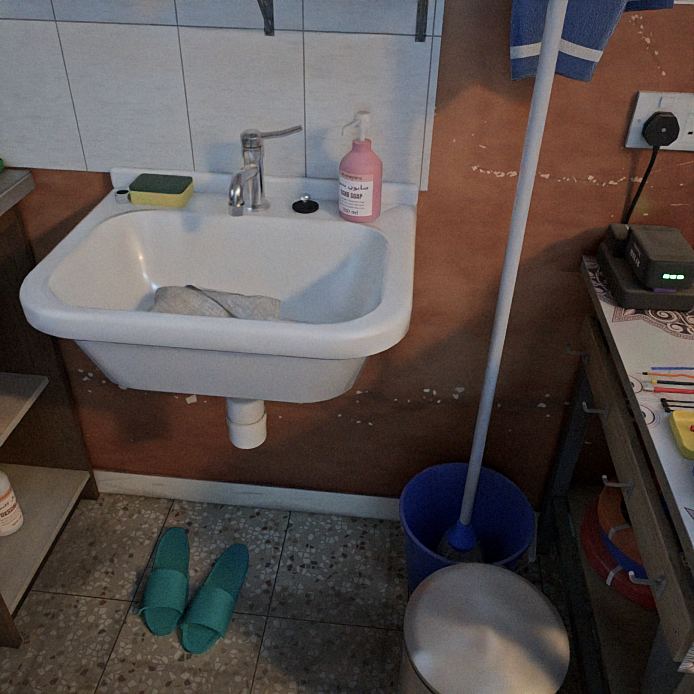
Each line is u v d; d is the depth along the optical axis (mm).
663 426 835
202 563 1556
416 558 1359
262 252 1140
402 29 1030
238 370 936
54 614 1445
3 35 1099
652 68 1027
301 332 852
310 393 964
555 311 1288
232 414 1167
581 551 1340
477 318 1316
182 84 1113
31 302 898
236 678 1338
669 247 1019
